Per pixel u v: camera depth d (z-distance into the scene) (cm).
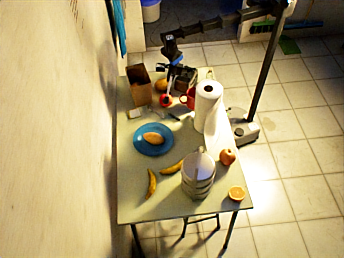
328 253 186.8
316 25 299.9
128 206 131.6
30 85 60.6
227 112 237.8
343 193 210.4
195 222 184.0
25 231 52.3
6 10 53.5
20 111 55.0
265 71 188.2
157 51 310.8
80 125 96.3
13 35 55.3
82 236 86.2
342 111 255.1
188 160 122.2
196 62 298.6
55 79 76.4
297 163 226.0
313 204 206.3
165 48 143.0
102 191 119.9
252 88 274.7
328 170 221.7
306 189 213.1
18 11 58.5
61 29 86.0
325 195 210.0
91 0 137.9
